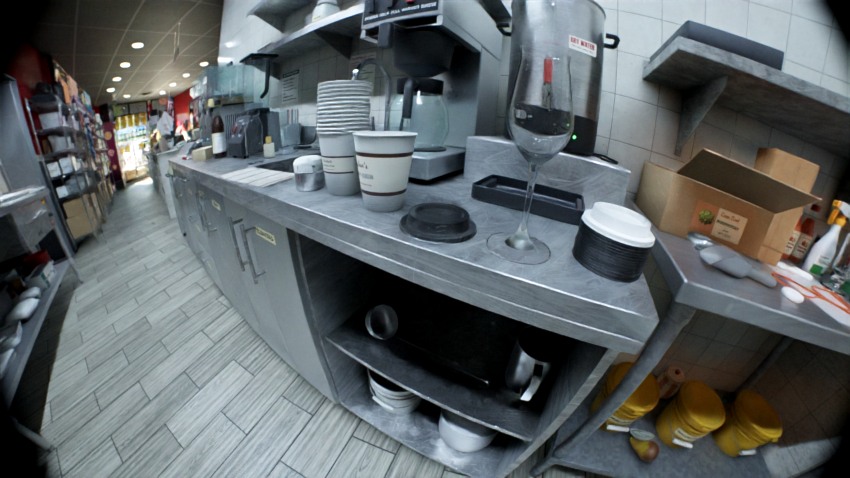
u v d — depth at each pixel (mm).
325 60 1097
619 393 386
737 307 197
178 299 1225
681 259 297
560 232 355
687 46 261
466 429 589
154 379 685
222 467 502
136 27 1254
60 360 455
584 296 217
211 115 1151
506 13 640
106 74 1868
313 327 608
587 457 511
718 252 272
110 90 2548
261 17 992
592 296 217
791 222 239
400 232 319
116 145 3599
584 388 292
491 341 670
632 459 461
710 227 345
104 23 893
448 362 571
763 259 304
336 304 656
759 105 272
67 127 1005
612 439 546
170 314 1088
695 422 386
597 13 345
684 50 268
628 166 670
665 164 596
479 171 574
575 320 226
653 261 710
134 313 975
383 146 324
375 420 736
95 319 785
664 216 400
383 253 321
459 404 491
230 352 1004
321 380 725
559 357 491
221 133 918
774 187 196
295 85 1259
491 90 693
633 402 507
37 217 493
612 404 398
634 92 572
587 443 556
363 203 408
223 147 954
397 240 302
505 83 777
